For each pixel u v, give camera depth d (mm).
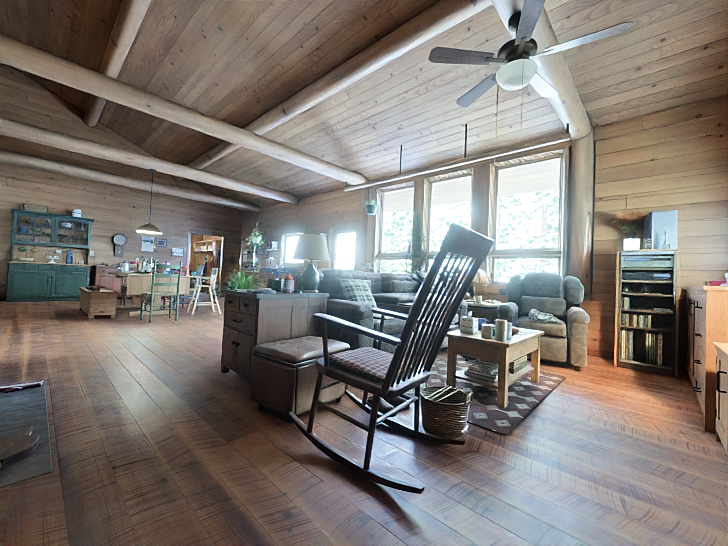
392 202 7374
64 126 7733
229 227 10743
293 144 6502
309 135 6077
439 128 4936
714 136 3377
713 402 1949
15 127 4865
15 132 4886
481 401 2282
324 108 5306
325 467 1427
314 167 5814
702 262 3393
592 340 4022
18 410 1836
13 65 3141
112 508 1130
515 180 5463
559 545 1054
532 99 4037
